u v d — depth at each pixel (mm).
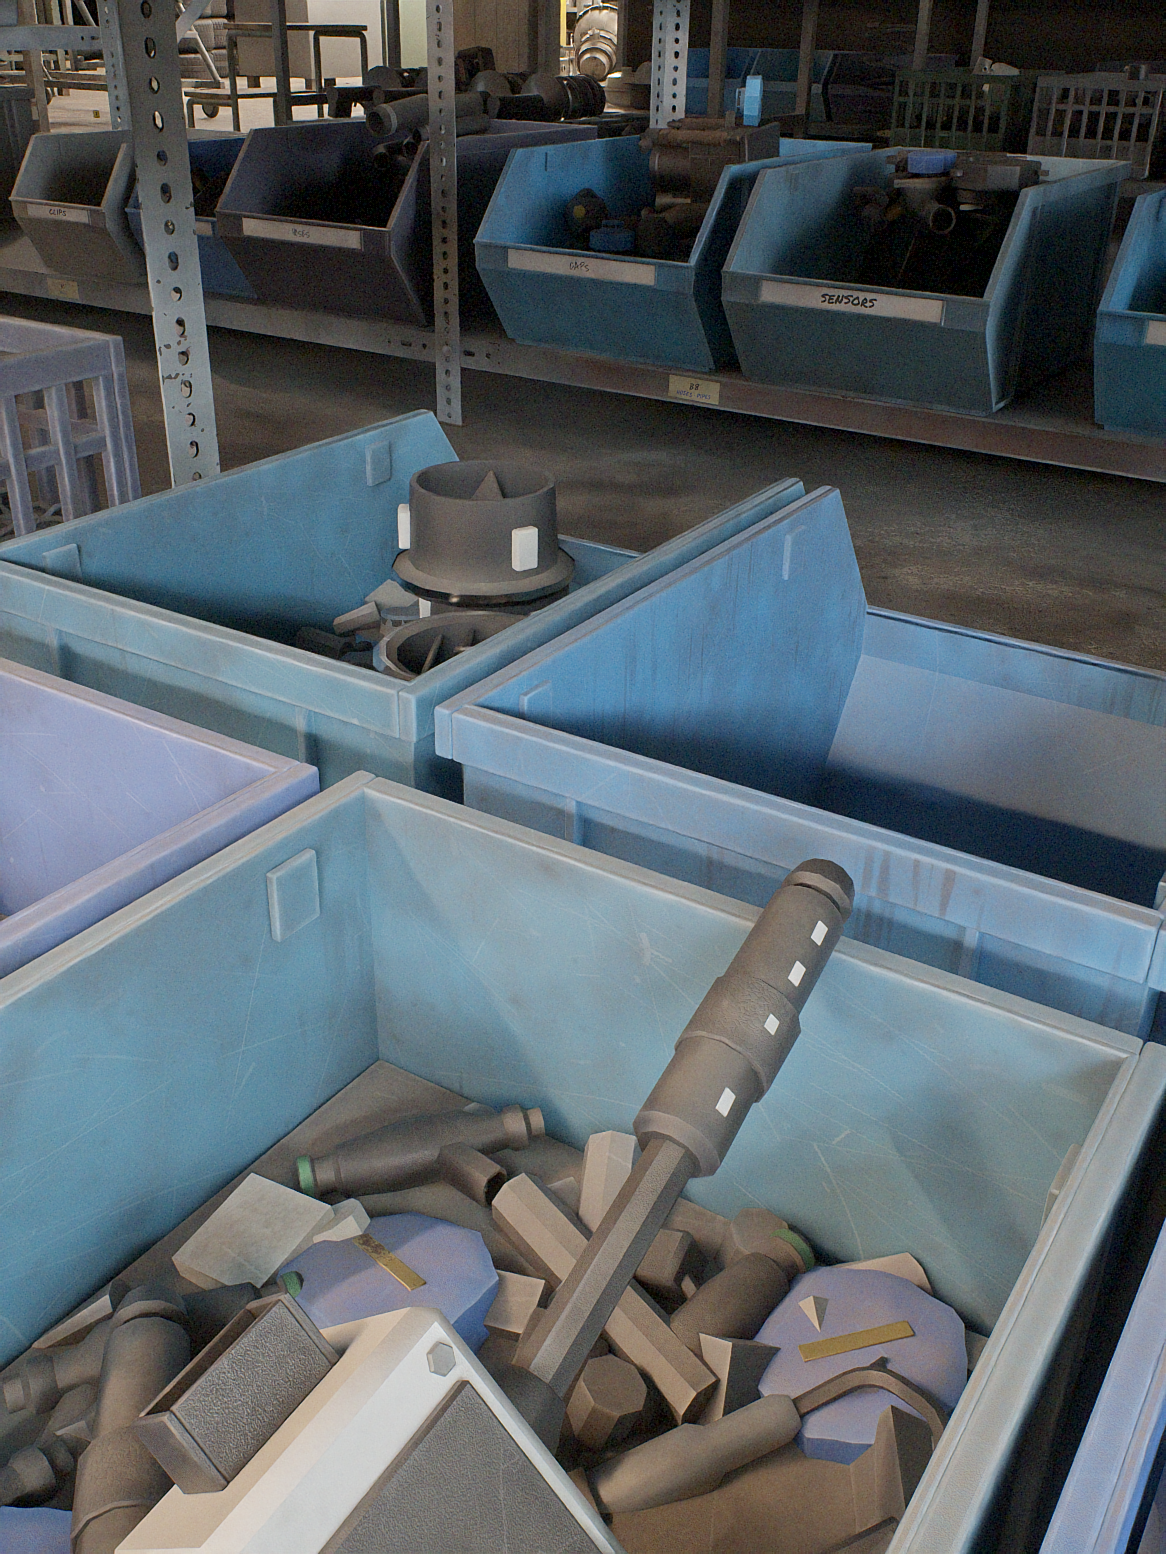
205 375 915
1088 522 1671
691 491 1749
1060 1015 352
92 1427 351
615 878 405
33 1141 368
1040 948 407
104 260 2240
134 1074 393
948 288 1853
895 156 1822
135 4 802
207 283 2193
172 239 865
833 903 369
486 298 2086
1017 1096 359
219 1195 434
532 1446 262
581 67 7990
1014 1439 254
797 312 1607
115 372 942
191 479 928
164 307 874
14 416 888
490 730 489
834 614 780
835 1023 382
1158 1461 380
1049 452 1582
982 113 3991
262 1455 245
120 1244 407
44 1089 366
